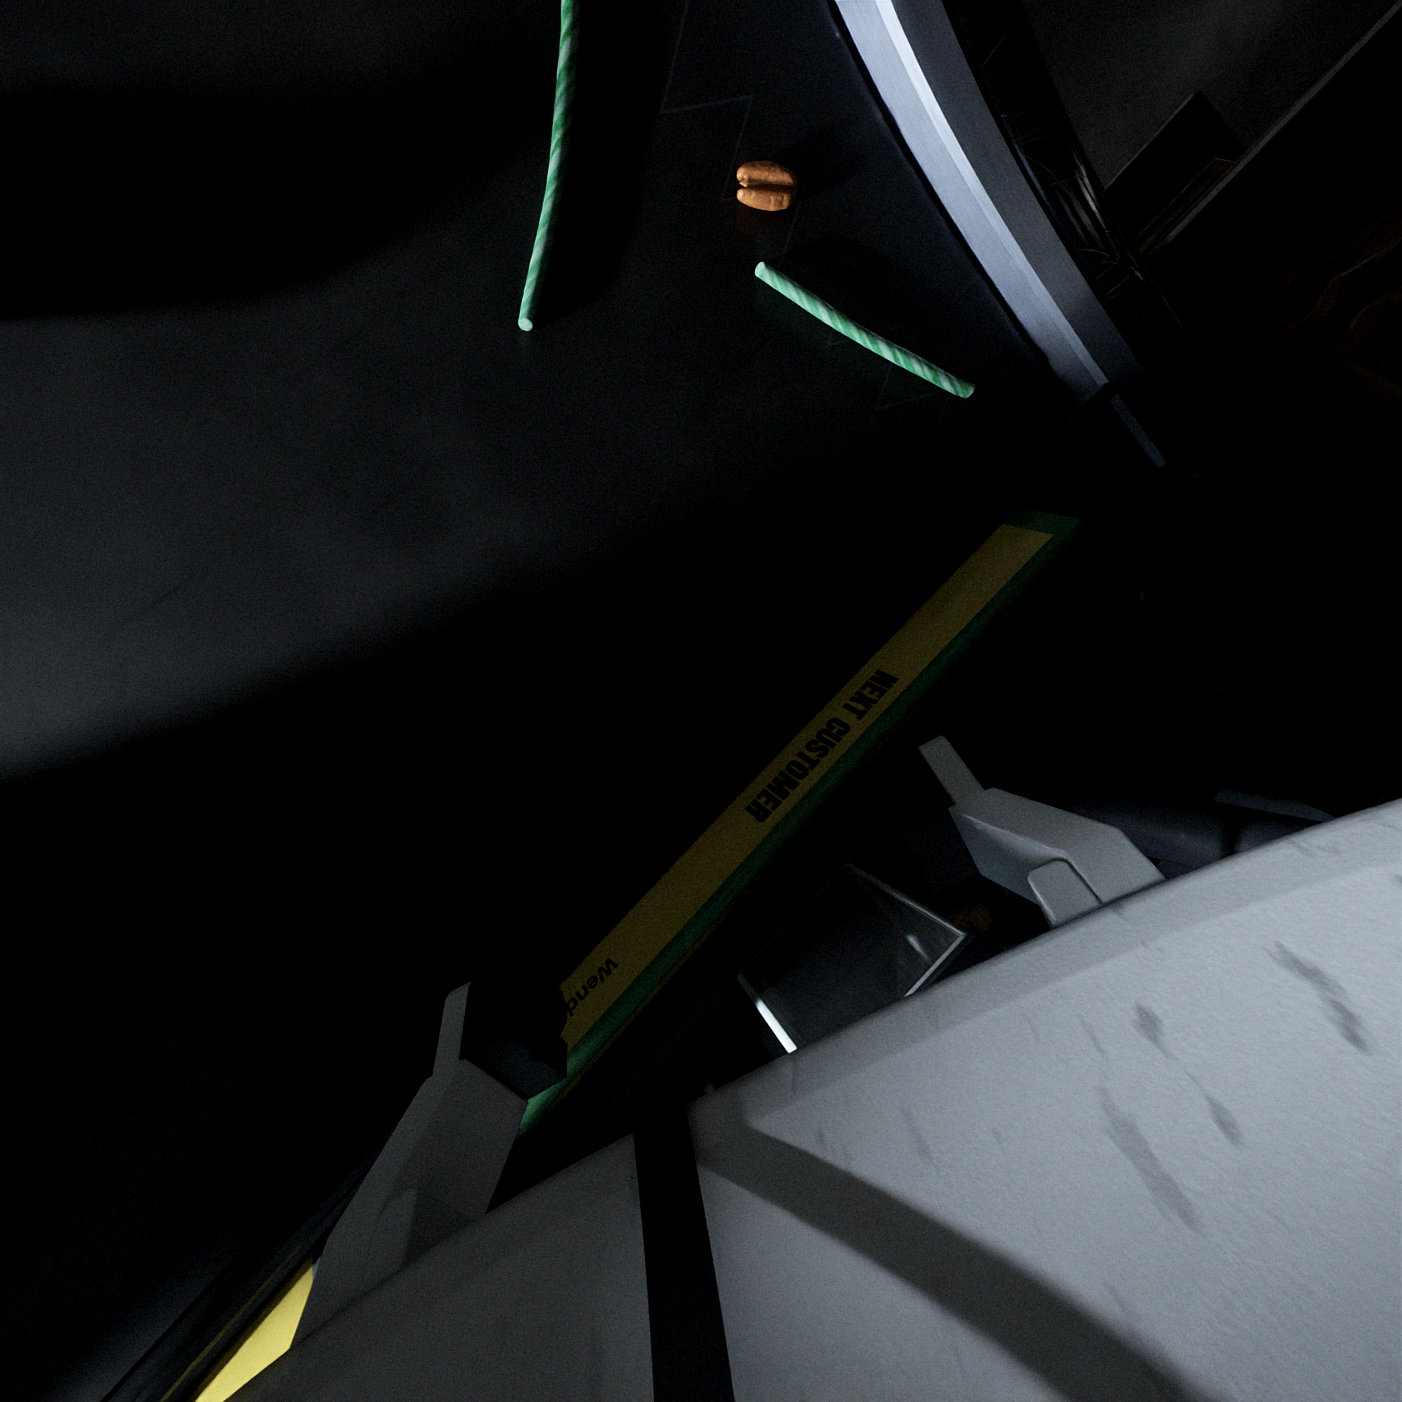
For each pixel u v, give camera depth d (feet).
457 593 1.159
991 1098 0.269
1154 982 0.272
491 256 1.158
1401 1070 0.240
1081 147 1.325
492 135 1.156
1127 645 1.485
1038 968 0.293
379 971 1.153
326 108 1.106
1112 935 0.290
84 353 1.048
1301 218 1.741
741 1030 1.307
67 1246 1.090
